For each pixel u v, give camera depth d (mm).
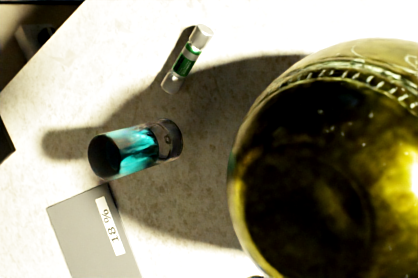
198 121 393
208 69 381
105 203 460
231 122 378
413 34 300
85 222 479
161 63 403
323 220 213
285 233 222
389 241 198
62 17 1273
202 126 392
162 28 397
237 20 361
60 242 505
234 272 399
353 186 201
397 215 195
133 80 421
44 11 1240
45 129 491
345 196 203
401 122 199
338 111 206
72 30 450
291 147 212
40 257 530
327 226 212
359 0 313
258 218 227
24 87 498
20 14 1184
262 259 229
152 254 443
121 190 450
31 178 516
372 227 199
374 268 202
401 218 195
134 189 441
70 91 464
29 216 528
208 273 413
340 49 240
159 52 402
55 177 495
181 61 376
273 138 218
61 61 464
